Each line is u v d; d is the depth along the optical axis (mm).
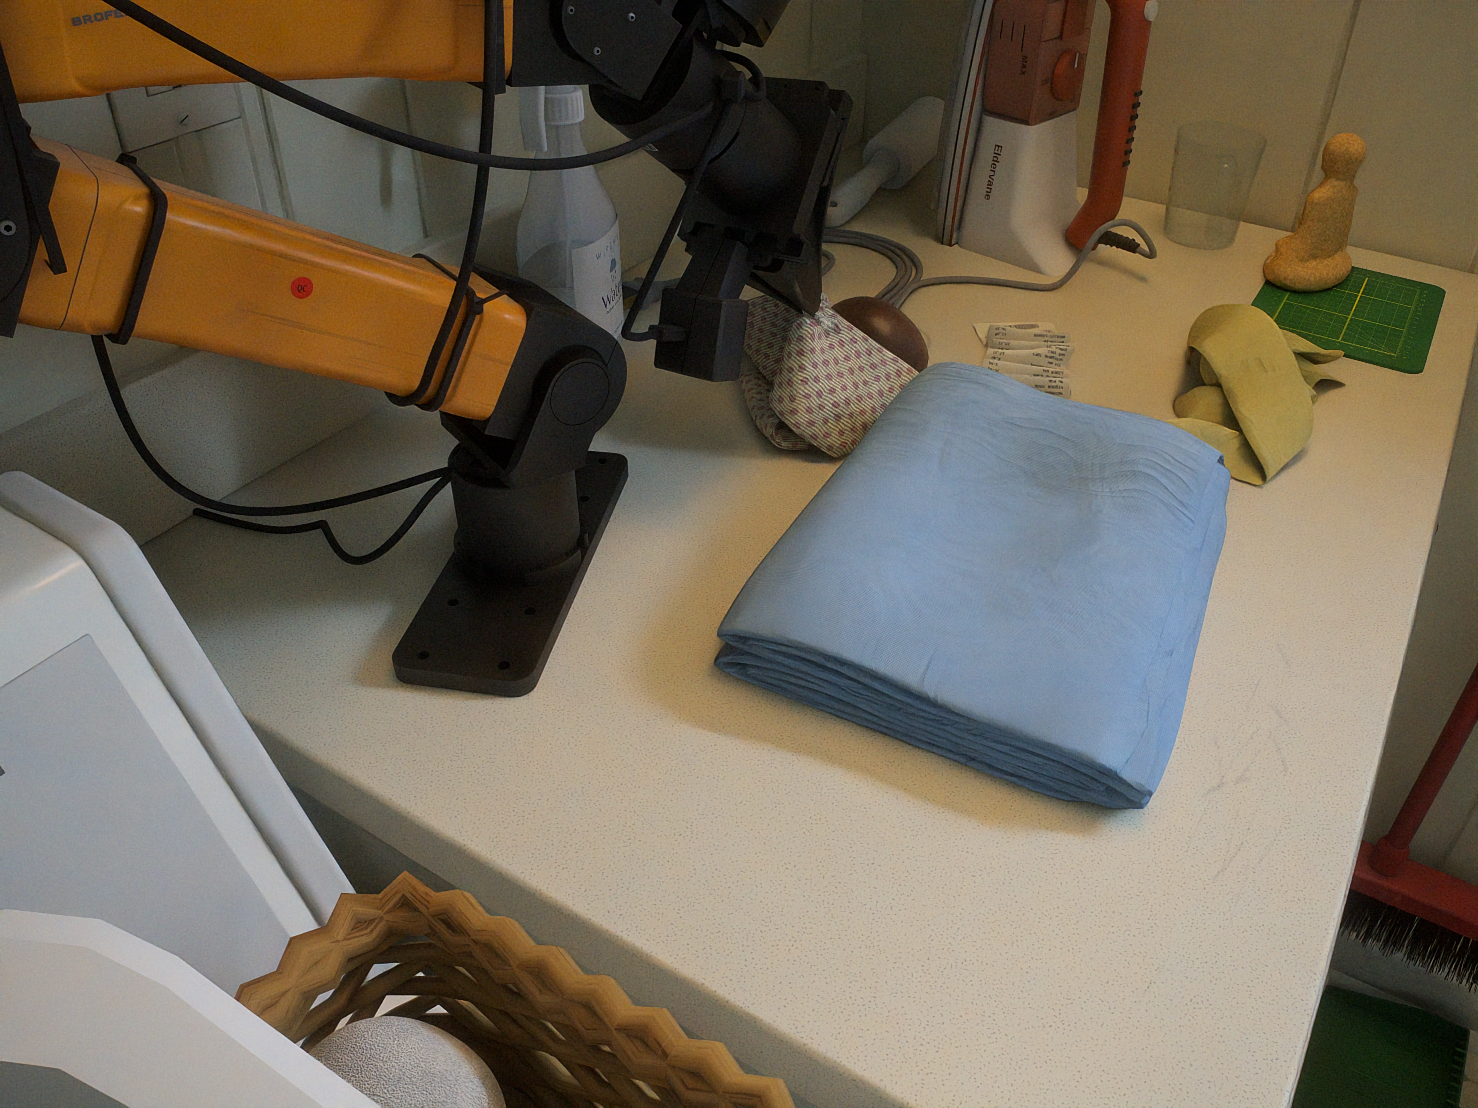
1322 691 540
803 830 473
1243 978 417
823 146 580
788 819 477
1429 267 958
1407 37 898
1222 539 604
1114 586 537
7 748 327
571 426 538
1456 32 877
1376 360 810
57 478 568
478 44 430
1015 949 427
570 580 588
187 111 575
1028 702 486
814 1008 408
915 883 452
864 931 434
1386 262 965
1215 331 734
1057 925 436
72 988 126
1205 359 737
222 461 652
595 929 435
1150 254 906
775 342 746
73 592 345
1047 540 571
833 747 510
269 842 387
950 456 617
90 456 580
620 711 527
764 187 573
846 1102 398
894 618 521
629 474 686
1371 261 966
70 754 340
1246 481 683
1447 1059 1334
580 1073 347
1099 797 476
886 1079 386
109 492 596
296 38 397
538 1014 347
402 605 587
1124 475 594
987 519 591
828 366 687
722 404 754
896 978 417
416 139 382
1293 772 498
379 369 481
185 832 366
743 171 556
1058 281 897
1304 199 1005
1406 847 1206
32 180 347
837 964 422
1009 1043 397
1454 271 953
